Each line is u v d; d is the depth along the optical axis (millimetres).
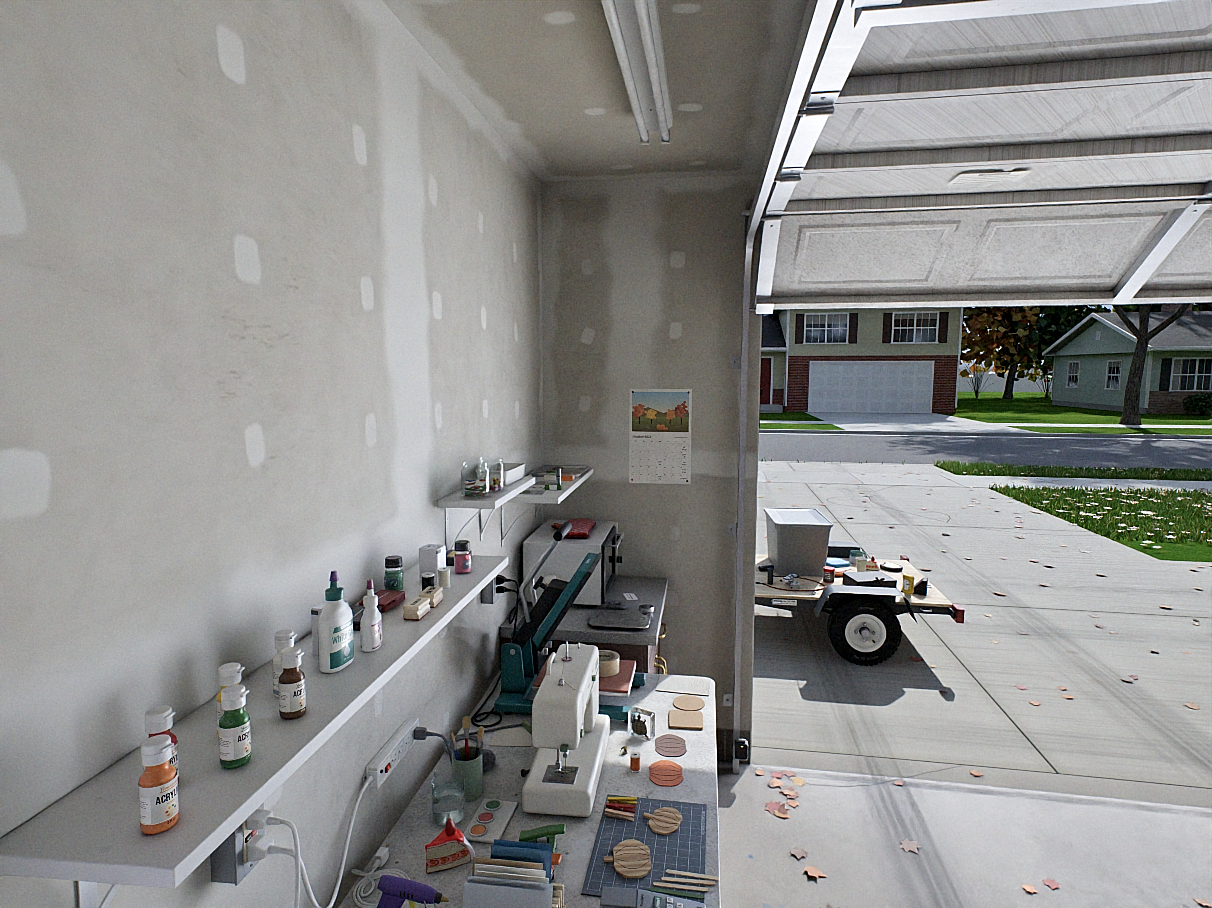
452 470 2098
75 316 854
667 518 3217
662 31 1752
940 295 2906
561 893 1397
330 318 1411
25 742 806
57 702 842
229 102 1115
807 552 4926
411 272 1787
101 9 889
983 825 2873
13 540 785
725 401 3125
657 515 3222
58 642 841
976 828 2853
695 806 1751
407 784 1828
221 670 964
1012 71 1419
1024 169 2147
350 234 1485
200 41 1054
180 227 1016
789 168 1964
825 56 1278
